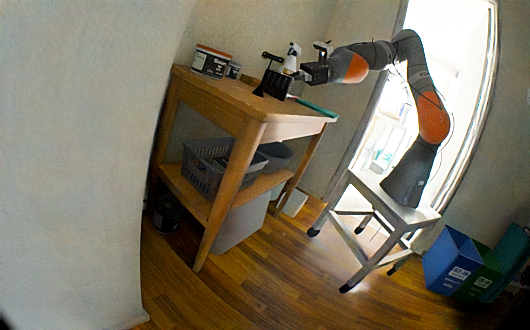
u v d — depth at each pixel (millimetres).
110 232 174
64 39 88
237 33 778
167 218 652
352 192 1721
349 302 554
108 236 172
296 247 861
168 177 614
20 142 77
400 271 760
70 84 104
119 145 157
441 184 1004
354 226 1172
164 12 142
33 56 72
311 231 945
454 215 828
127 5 115
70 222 127
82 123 122
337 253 875
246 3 737
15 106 69
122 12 115
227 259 674
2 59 51
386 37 1173
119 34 121
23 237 75
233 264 659
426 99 665
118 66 131
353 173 853
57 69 92
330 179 1377
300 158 1511
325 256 837
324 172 1405
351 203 1498
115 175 162
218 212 489
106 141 145
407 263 832
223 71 582
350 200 1547
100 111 132
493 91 718
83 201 137
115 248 185
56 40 83
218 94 457
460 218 792
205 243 522
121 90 141
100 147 141
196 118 806
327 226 1104
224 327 379
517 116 555
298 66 1295
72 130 116
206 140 721
